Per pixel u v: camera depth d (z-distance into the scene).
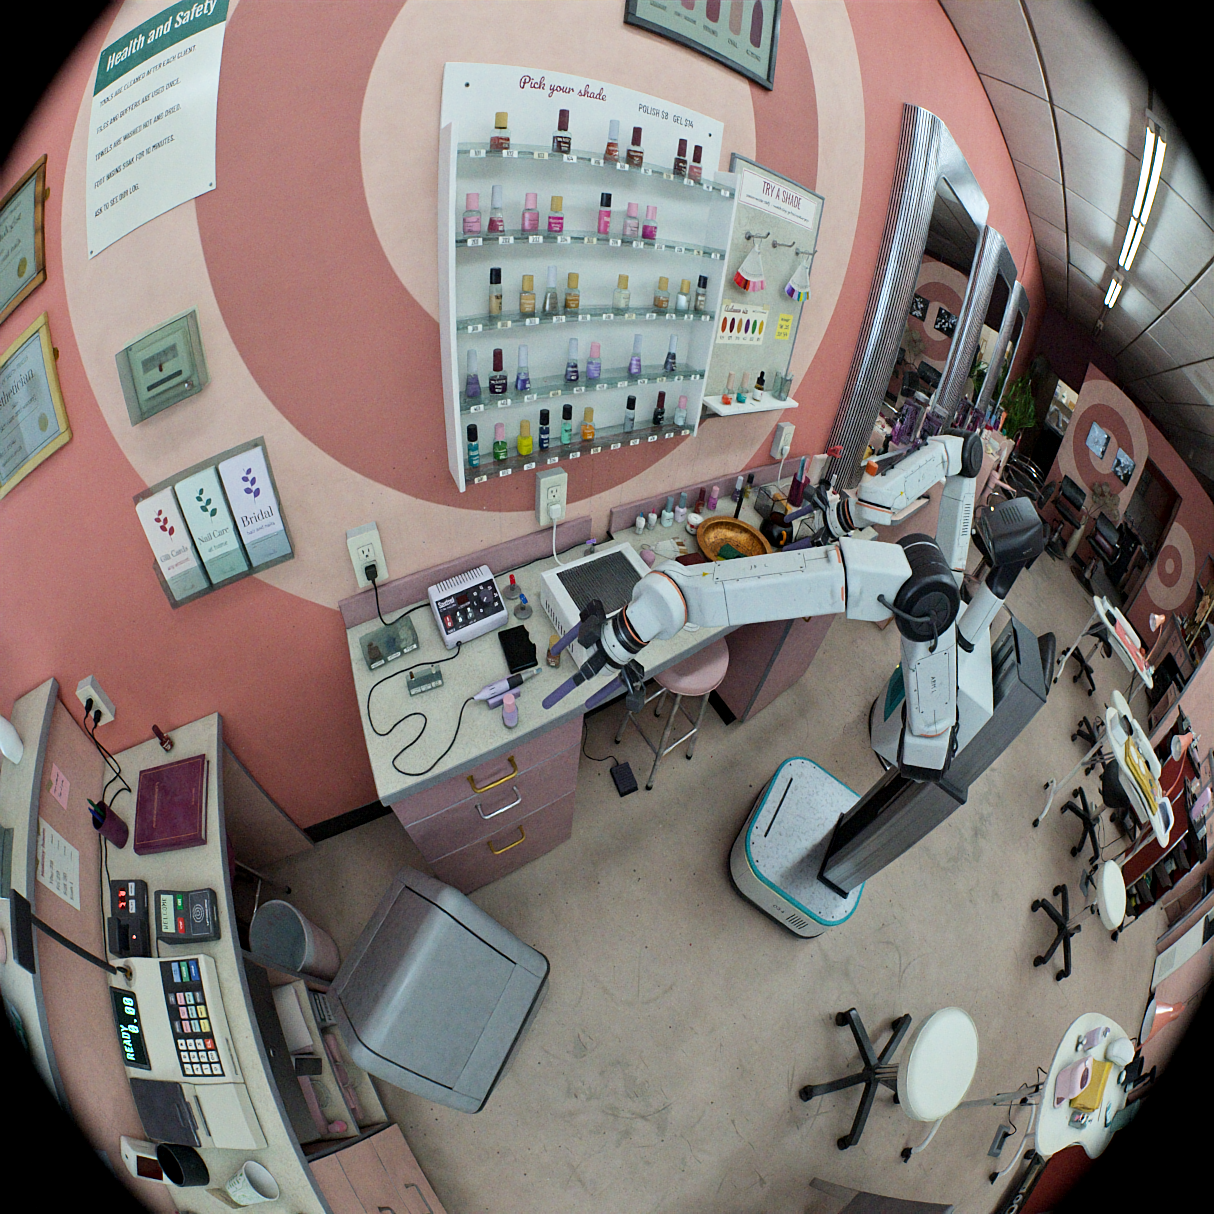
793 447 1.619
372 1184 0.370
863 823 1.102
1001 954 1.036
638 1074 0.955
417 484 0.885
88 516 0.414
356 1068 0.750
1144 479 3.728
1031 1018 0.737
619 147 0.660
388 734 0.786
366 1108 0.667
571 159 0.578
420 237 0.608
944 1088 0.485
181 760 0.681
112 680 0.570
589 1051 1.002
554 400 0.943
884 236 1.181
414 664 0.906
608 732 1.830
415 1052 0.462
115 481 0.441
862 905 1.335
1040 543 0.520
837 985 1.128
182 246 0.351
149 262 0.319
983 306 1.824
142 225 0.272
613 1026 1.066
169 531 0.556
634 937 1.280
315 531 0.794
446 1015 0.528
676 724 1.886
